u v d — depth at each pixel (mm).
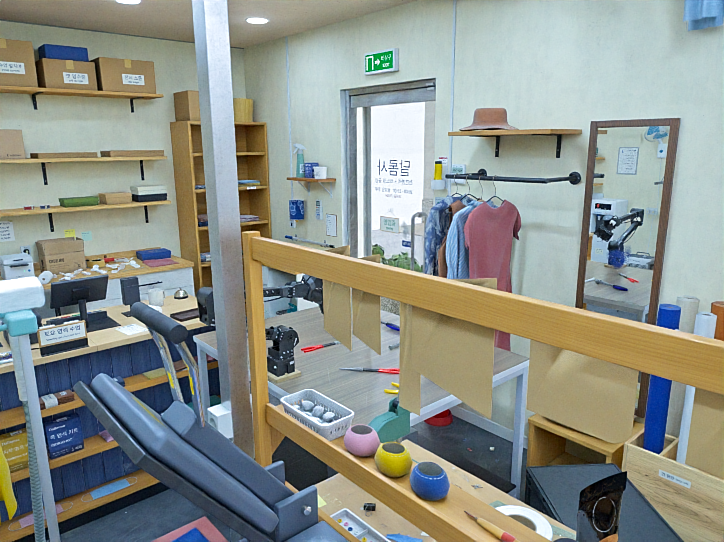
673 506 2262
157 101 4590
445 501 1091
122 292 2966
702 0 2174
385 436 1616
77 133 4235
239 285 1408
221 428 1443
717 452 644
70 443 2589
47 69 3803
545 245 2998
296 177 4453
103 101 4318
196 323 2850
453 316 873
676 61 2382
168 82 4623
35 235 4162
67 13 3656
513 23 2937
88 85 3986
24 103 3976
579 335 714
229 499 855
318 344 2647
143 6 3492
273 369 2256
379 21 3675
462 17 3175
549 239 2974
